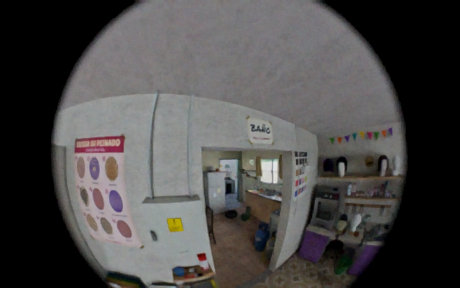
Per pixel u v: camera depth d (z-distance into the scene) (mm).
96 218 200
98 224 196
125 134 380
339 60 151
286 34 158
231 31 180
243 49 260
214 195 3451
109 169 318
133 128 405
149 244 368
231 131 685
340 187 1044
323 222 987
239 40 219
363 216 524
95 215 201
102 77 148
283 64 309
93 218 183
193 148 566
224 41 223
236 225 2714
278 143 909
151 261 334
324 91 403
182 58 276
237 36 201
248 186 4361
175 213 404
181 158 532
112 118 329
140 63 219
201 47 241
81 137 188
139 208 389
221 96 607
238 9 95
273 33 168
